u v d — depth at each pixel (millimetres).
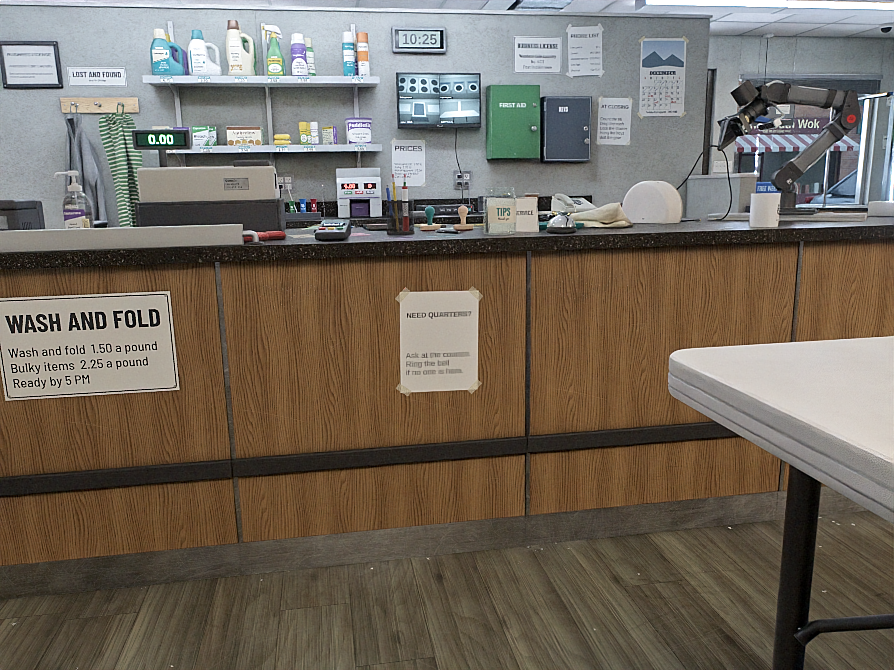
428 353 1947
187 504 1921
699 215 4465
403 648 1660
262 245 1784
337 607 1829
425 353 1945
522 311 1968
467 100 4168
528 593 1874
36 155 3933
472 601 1843
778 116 7384
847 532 2163
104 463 1862
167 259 1752
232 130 3858
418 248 1850
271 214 2063
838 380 727
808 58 7429
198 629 1749
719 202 4234
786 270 2078
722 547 2090
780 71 7407
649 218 2390
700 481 2173
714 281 2047
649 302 2026
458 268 1914
